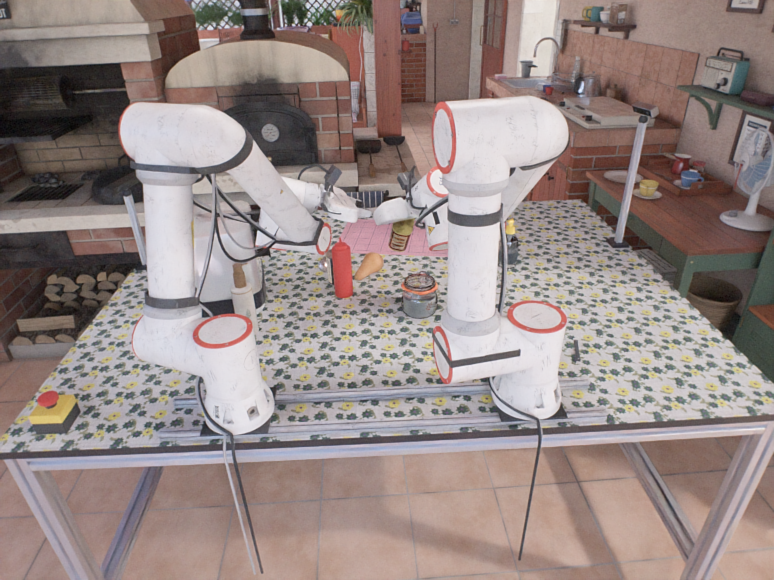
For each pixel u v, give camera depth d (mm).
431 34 7931
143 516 1642
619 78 3592
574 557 1677
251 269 1431
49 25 1975
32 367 2630
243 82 2165
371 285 1643
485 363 995
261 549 1735
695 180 2534
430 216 1220
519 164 870
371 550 1722
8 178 2729
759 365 2058
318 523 1816
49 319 2669
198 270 1387
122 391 1233
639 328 1398
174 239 1010
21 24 1970
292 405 1177
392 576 1642
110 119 2751
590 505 1845
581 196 3113
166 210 990
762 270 2018
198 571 1671
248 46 2100
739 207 2363
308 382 1245
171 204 990
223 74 2145
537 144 837
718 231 2141
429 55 8076
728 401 1145
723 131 2606
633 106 1644
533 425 1102
